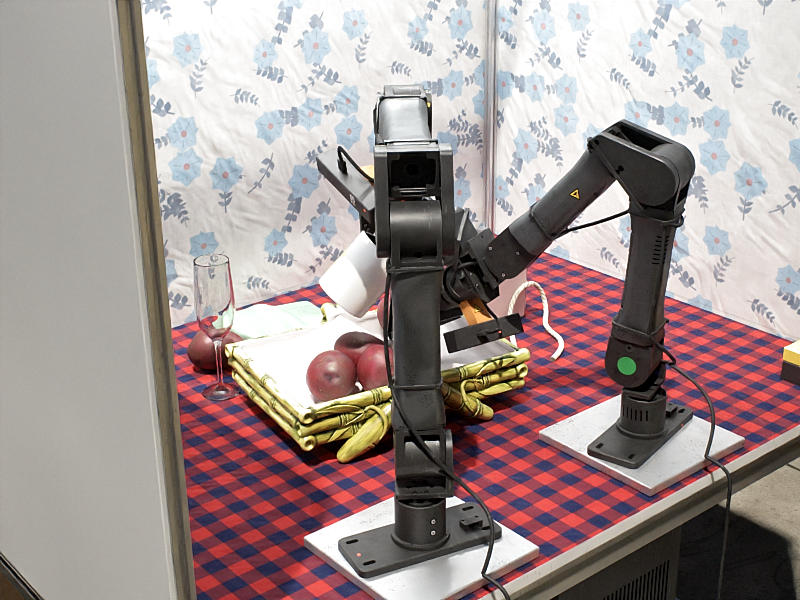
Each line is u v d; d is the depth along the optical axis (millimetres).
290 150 2124
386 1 2165
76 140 981
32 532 1339
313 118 2136
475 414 1721
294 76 2084
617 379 1634
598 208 2250
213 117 2004
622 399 1651
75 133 979
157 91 1924
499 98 2382
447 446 1395
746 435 1699
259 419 1762
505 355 1742
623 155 1504
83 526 1204
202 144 2005
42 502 1285
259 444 1694
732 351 1955
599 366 1910
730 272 2051
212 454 1669
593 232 2276
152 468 1031
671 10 2009
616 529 1501
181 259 2044
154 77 1914
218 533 1490
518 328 1744
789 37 1851
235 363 1783
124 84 903
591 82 2185
